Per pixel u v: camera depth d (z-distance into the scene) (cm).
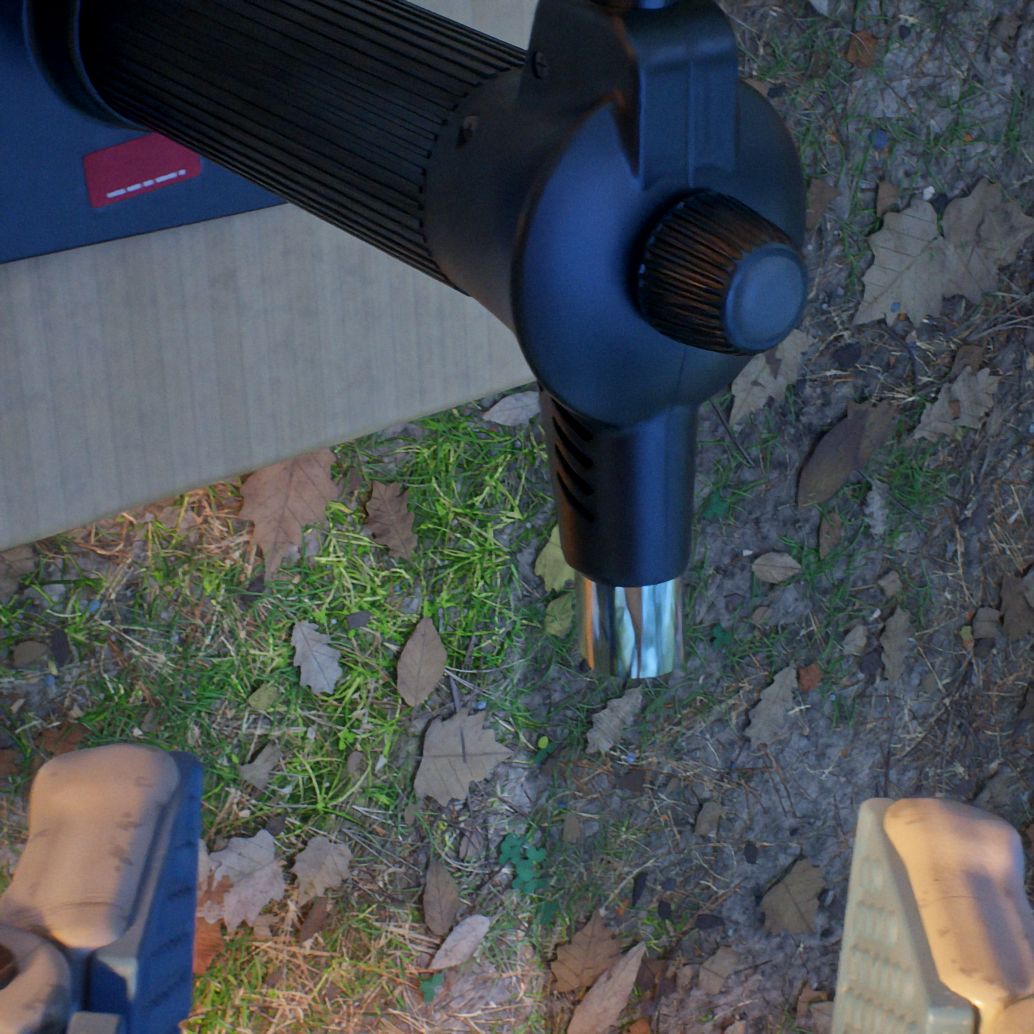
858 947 25.3
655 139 41.9
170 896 23.6
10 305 56.0
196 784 24.9
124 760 24.5
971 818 25.0
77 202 55.6
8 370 56.5
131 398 58.3
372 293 60.9
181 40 50.3
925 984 22.6
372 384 61.7
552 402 44.7
